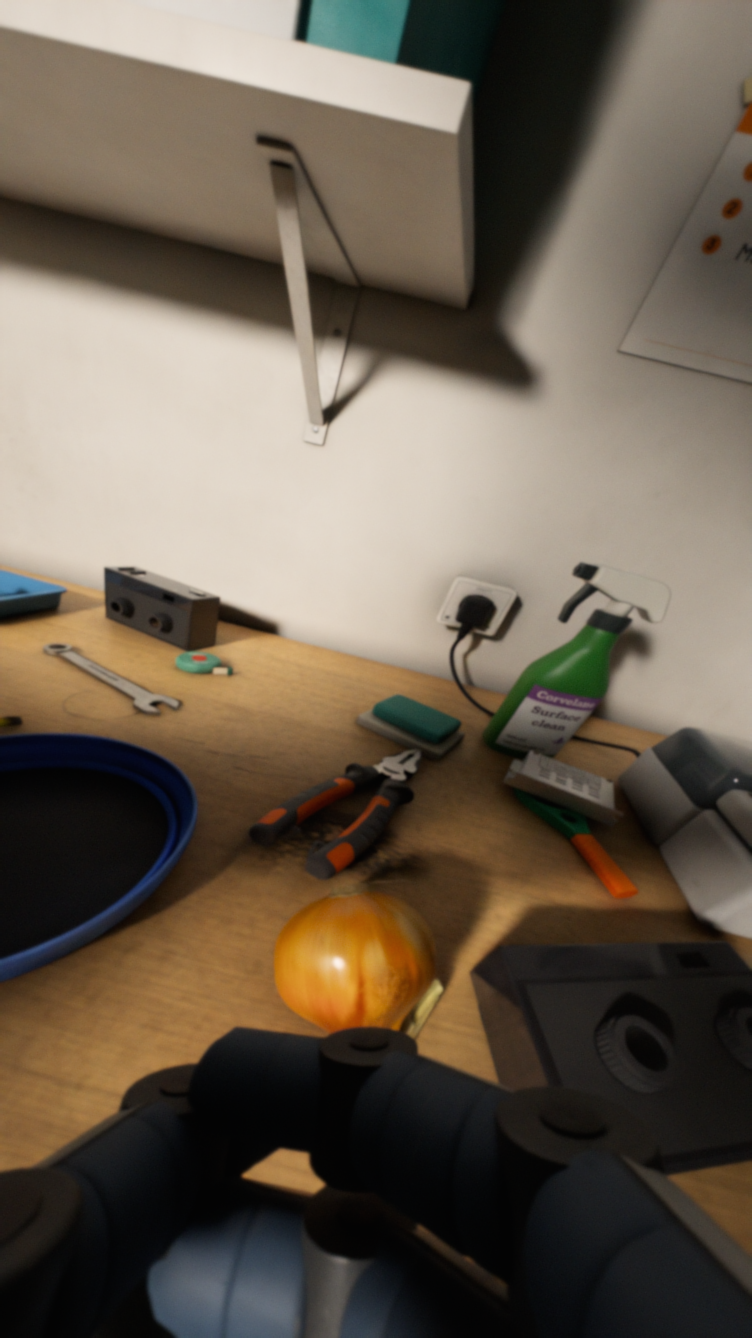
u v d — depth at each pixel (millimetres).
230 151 289
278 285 438
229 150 288
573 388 447
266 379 484
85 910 214
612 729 612
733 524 492
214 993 196
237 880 252
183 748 352
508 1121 51
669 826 363
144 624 533
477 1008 217
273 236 379
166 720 382
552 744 457
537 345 433
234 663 524
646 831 387
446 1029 205
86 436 548
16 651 432
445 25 256
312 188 303
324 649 640
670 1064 167
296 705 463
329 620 638
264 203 336
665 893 326
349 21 222
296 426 505
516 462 491
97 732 346
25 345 502
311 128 253
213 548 604
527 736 449
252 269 435
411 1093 59
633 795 427
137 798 288
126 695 402
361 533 561
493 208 386
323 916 186
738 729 633
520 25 332
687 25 321
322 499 546
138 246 438
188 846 266
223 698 441
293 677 526
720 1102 169
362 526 556
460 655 636
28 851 233
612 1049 170
